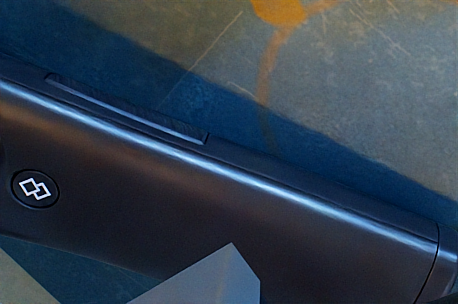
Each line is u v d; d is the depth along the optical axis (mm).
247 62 203
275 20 197
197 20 202
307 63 200
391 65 195
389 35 193
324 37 196
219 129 212
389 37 193
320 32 196
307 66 200
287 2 195
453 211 206
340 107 202
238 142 212
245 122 209
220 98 208
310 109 204
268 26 198
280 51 200
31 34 213
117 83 213
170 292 68
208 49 204
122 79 212
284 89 204
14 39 215
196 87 209
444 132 199
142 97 213
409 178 205
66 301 245
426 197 206
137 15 204
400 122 200
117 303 241
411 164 204
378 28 192
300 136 208
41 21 211
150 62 209
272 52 200
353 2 191
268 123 208
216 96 208
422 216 209
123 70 211
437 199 206
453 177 203
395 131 201
